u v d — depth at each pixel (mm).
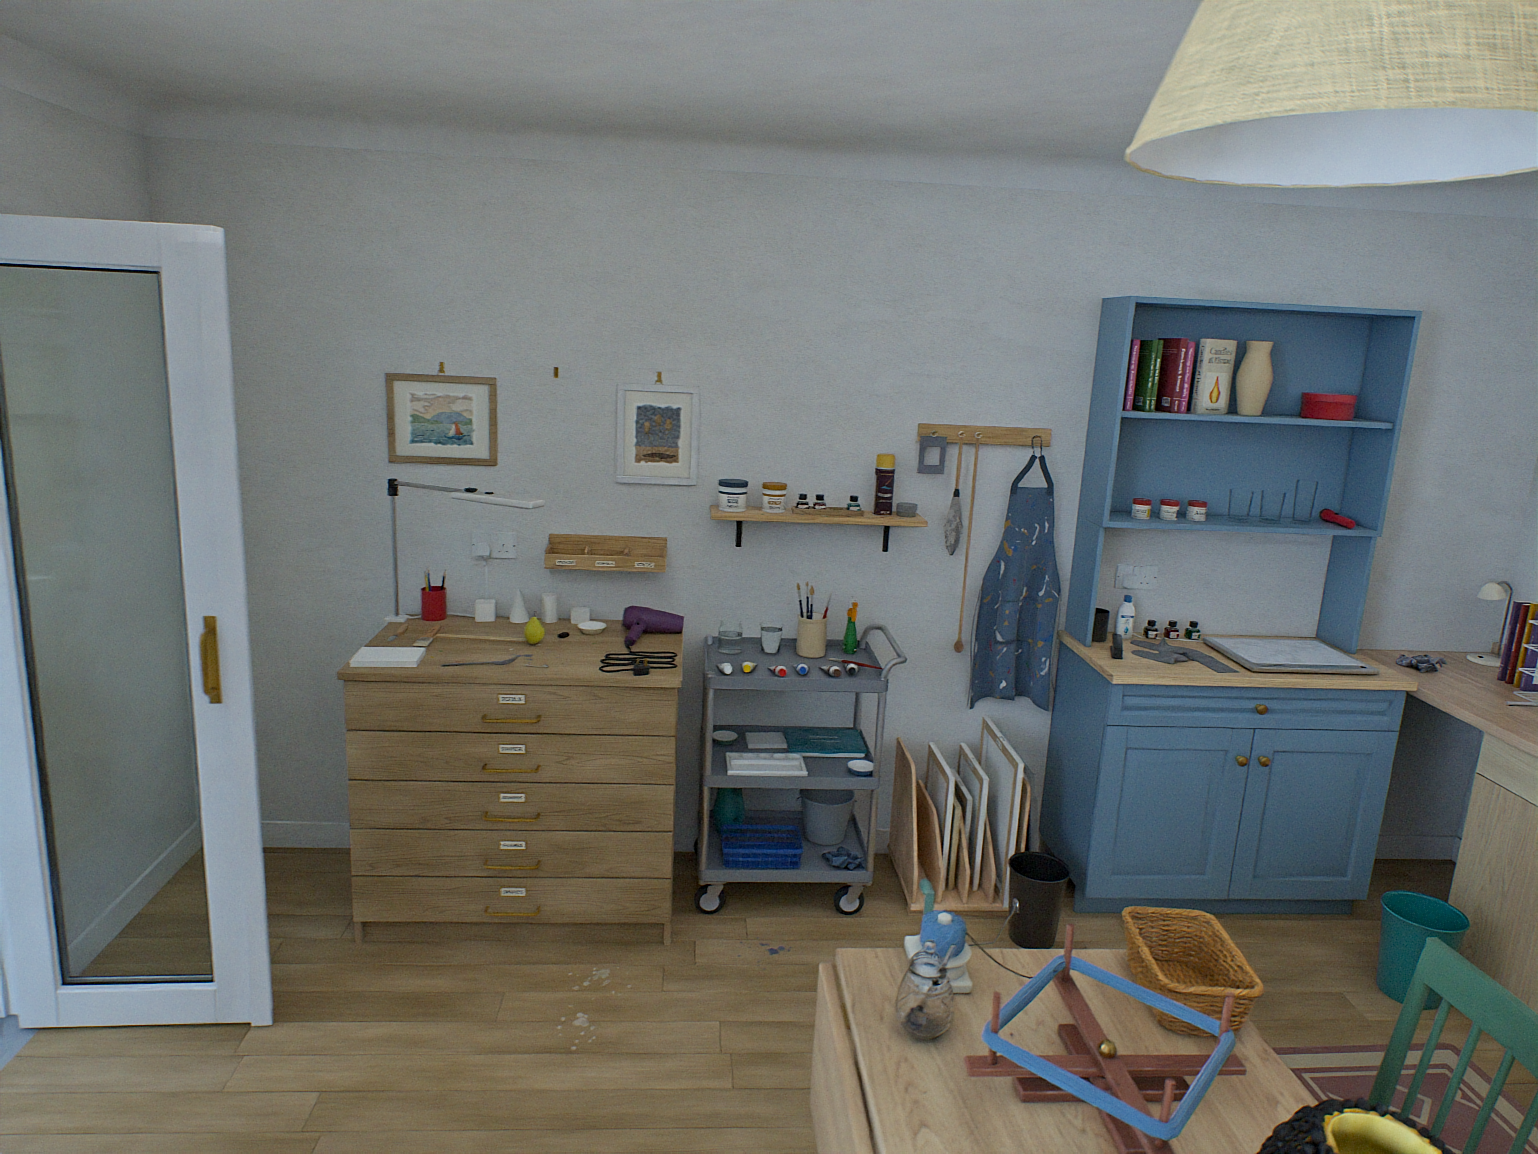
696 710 3510
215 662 2402
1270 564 3530
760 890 3379
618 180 3120
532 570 3366
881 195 3180
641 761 2898
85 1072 2437
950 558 3451
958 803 3307
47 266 2199
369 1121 2329
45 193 2563
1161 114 968
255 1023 2608
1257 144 1174
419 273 3141
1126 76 2171
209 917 2559
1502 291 3374
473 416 3238
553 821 2920
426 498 3292
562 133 3042
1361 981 3037
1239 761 3153
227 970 2581
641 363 3244
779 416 3309
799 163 3137
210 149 3027
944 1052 1568
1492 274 3360
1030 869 3221
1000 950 1841
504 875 2947
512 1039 2619
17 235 2168
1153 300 3085
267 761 3450
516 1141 2292
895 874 3521
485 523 3322
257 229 3084
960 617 3434
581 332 3211
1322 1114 1028
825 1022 1731
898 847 3473
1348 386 3392
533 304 3183
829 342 3268
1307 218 3281
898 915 3270
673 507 3351
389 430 3225
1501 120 1041
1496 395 3451
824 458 3348
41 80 2515
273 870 3359
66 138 2641
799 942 3098
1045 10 1773
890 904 3332
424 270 3140
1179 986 1599
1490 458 3498
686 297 3209
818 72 2258
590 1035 2647
